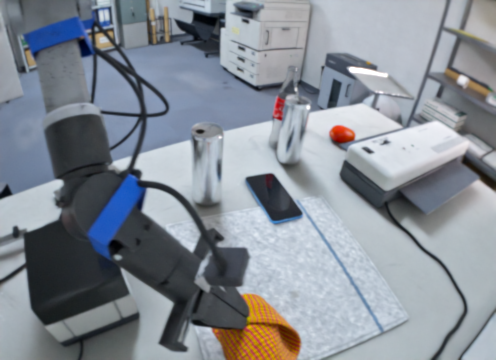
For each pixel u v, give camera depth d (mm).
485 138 1807
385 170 558
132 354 399
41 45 240
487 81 1628
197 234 551
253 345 352
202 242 371
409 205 621
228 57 3556
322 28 2865
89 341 409
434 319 424
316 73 3230
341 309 443
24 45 3901
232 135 806
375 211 605
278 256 517
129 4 4222
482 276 478
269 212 582
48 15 240
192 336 421
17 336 404
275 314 384
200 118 2788
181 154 739
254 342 354
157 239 289
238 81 3517
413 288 469
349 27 2563
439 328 412
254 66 3069
